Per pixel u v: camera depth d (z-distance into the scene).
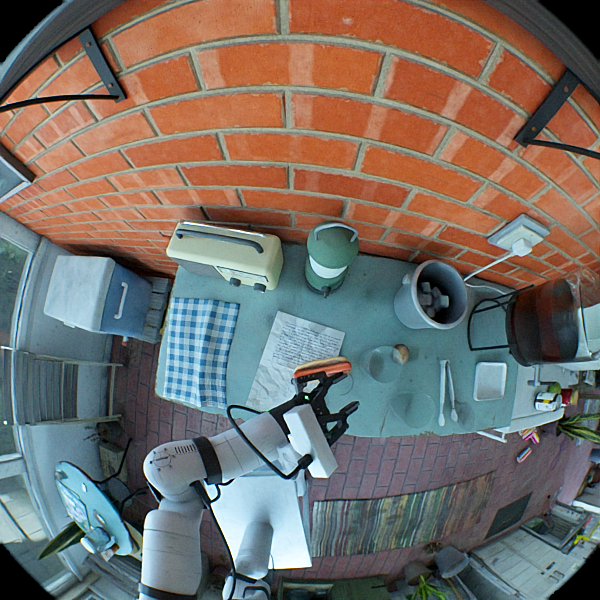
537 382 0.334
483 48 0.076
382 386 0.525
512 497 1.057
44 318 0.751
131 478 1.150
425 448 1.244
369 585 0.835
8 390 0.428
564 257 0.325
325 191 0.388
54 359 0.822
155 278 1.060
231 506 0.537
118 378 1.322
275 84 0.190
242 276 0.485
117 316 0.780
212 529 1.091
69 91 0.115
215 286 0.574
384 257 0.607
